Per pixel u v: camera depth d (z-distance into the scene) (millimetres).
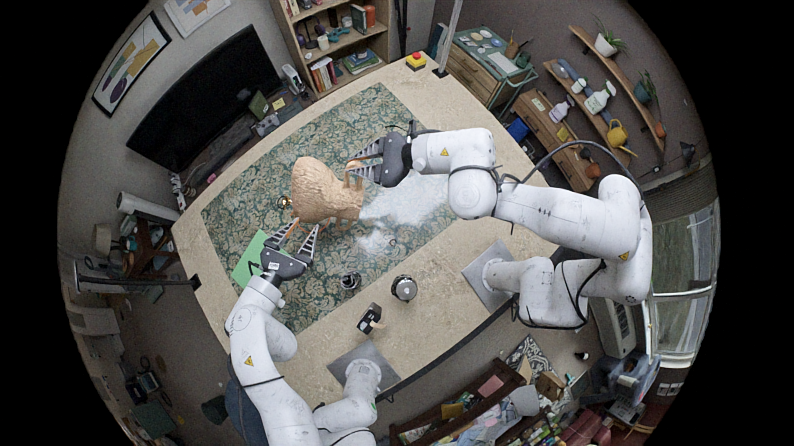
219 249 835
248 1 662
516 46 1075
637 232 206
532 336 1624
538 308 500
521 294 551
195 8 431
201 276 818
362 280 825
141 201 1011
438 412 1385
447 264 836
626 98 650
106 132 486
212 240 840
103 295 1371
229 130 1295
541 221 332
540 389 1464
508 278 636
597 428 1020
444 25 1492
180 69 738
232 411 1273
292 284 820
